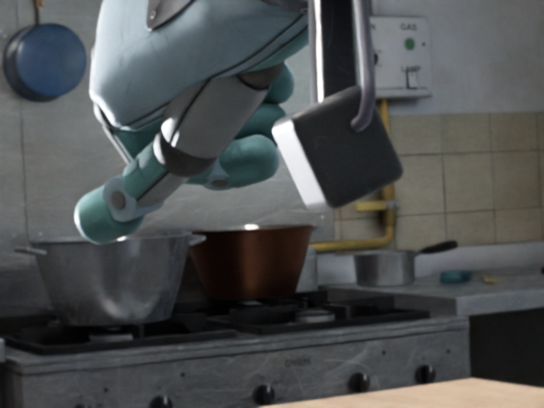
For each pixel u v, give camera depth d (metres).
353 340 2.704
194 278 3.236
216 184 0.555
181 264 2.663
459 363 2.819
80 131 3.211
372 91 0.345
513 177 3.725
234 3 0.444
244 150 0.546
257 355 2.626
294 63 3.447
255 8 0.442
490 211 3.693
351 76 0.374
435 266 3.622
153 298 2.610
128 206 0.521
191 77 0.471
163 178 0.507
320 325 2.731
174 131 0.489
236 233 2.996
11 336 2.740
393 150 0.356
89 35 3.221
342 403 1.439
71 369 2.461
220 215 3.360
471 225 3.667
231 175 0.549
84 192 3.214
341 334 2.693
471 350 3.669
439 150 3.626
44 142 3.174
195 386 2.572
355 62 0.378
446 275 3.293
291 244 3.040
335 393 2.697
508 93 3.724
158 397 2.528
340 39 0.381
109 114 0.500
